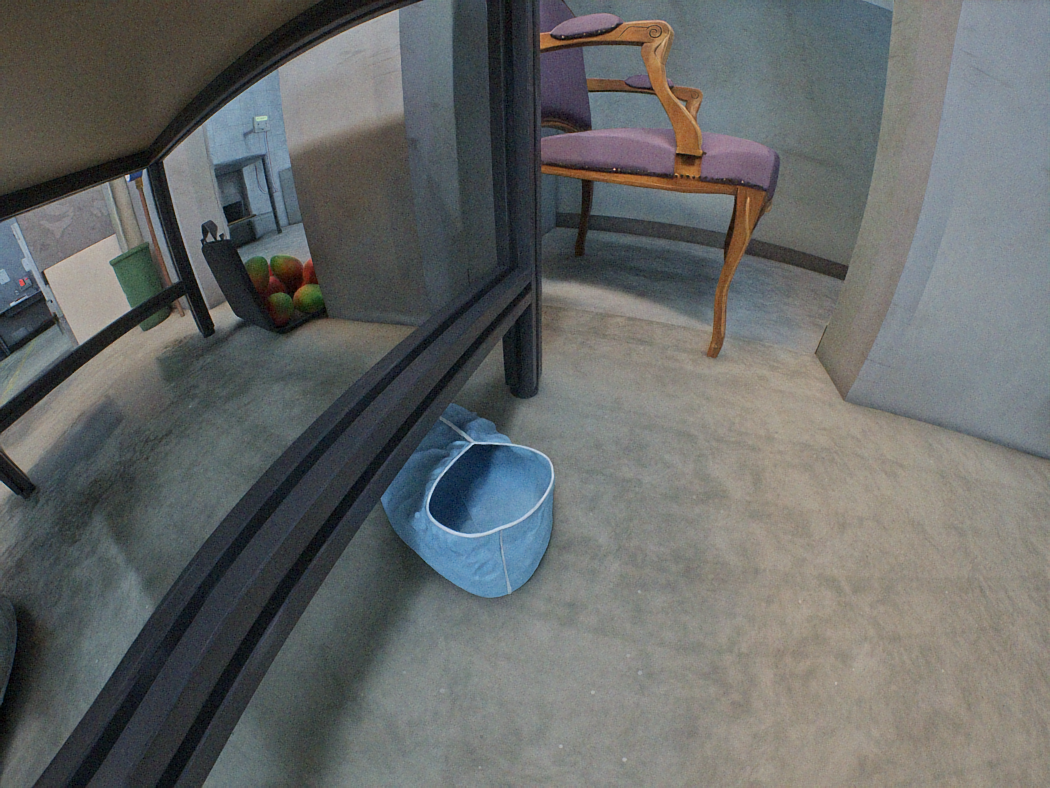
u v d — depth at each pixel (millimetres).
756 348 725
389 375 251
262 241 2623
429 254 712
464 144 762
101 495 346
